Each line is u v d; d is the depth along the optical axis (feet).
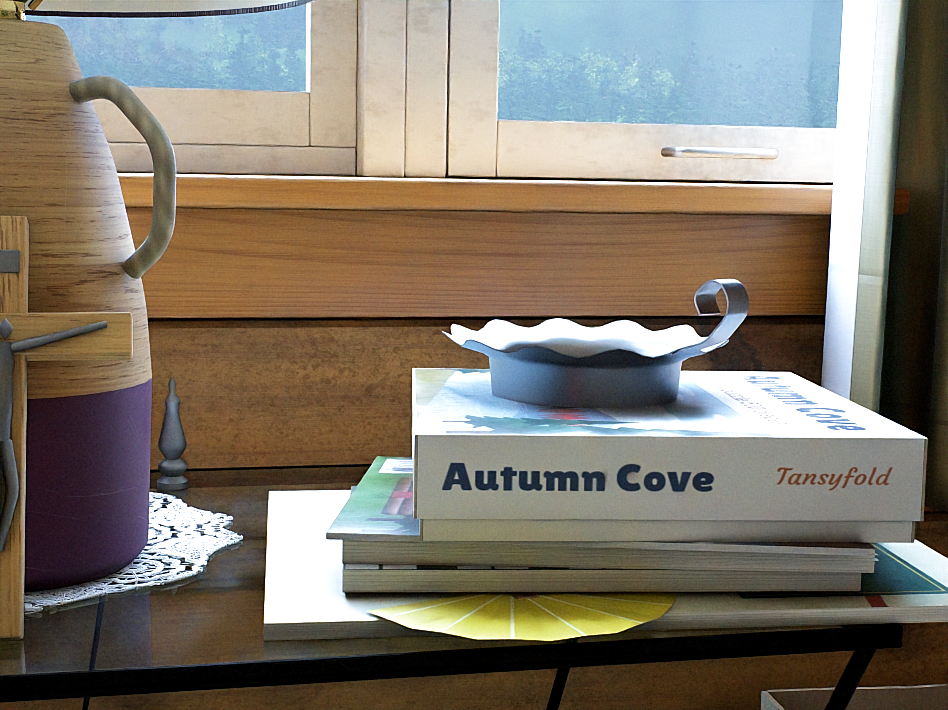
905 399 3.922
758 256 3.893
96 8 3.062
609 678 4.013
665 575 2.397
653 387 2.659
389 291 3.681
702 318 3.962
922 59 3.824
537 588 2.386
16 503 2.229
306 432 3.734
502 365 2.706
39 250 2.384
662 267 3.836
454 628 2.200
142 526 2.614
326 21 3.885
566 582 2.388
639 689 4.037
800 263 3.923
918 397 3.896
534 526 2.346
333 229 3.629
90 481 2.461
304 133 3.910
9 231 2.332
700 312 2.513
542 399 2.645
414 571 2.369
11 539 2.214
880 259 3.499
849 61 3.596
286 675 2.142
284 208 3.512
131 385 2.524
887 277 3.481
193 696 3.758
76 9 3.064
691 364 3.947
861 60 3.543
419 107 3.839
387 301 3.683
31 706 3.668
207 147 3.852
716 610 2.336
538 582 2.385
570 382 2.619
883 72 3.473
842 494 2.353
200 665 2.117
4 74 2.405
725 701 4.102
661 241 3.826
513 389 2.687
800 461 2.344
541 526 2.347
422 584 2.373
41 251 2.386
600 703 4.017
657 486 2.338
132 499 2.561
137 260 2.493
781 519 2.353
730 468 2.340
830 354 3.691
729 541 2.364
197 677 2.113
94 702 3.702
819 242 3.927
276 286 3.616
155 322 3.630
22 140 2.393
